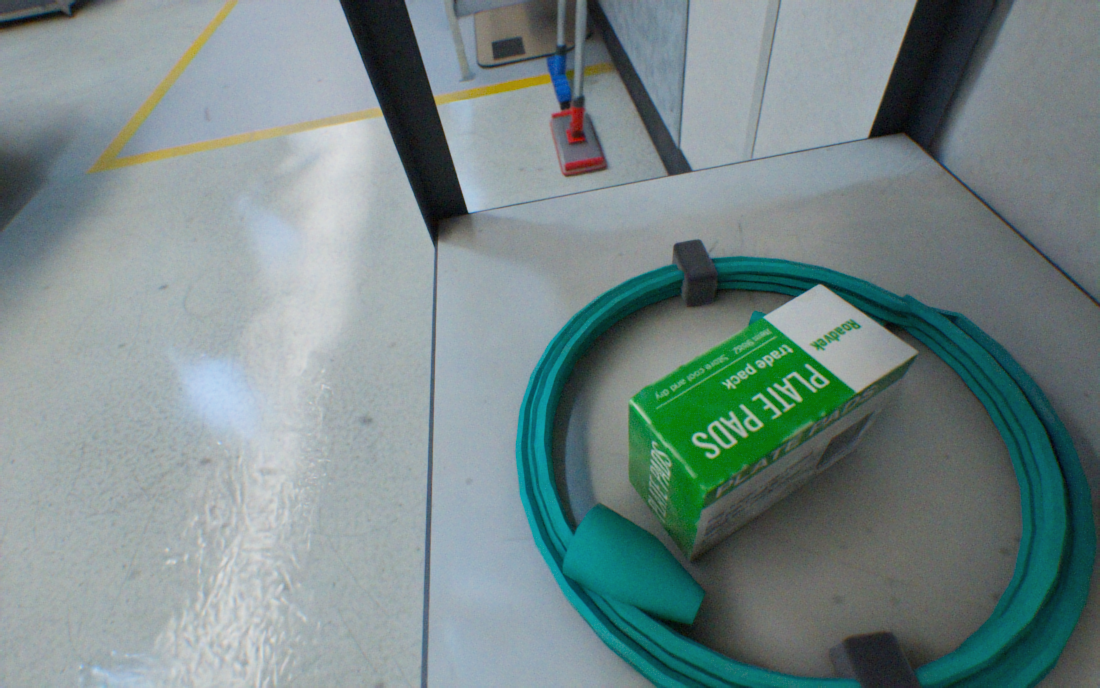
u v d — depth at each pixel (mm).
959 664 212
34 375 1216
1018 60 380
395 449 951
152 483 979
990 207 409
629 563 243
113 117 2151
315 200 1526
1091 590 243
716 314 379
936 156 472
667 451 225
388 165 1594
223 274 1361
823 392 228
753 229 430
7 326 1350
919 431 303
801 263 373
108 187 1763
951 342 317
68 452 1055
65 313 1351
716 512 235
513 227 477
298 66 2221
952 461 289
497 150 1560
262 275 1335
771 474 240
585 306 378
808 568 266
